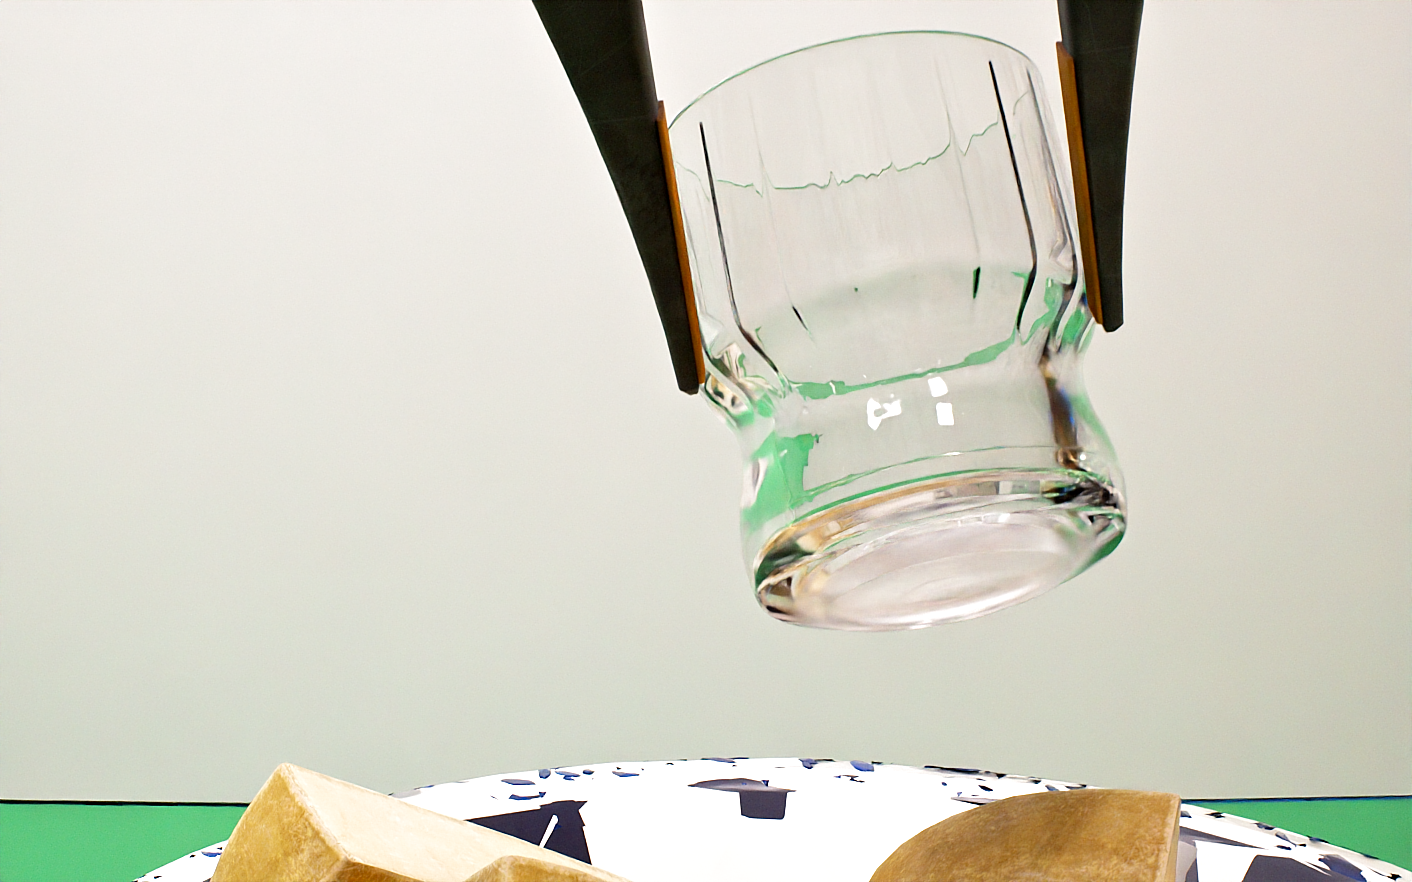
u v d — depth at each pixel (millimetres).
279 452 937
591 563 956
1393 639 990
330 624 952
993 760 986
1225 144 944
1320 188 951
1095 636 979
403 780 967
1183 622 981
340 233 923
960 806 726
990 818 582
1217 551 976
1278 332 961
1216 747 993
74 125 906
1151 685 985
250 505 940
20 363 922
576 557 955
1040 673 980
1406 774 1003
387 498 944
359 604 952
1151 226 948
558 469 948
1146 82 937
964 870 576
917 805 727
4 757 952
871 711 978
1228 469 970
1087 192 525
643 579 959
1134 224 947
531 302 934
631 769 732
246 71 908
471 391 939
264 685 955
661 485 952
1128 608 978
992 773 741
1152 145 942
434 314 932
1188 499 971
